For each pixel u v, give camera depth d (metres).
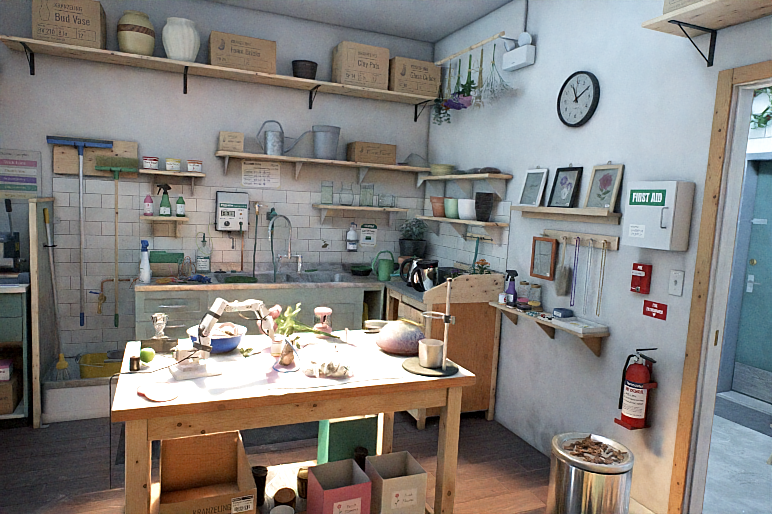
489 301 3.672
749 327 4.572
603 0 2.898
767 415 4.188
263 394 1.730
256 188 4.265
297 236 4.434
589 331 2.791
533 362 3.421
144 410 1.585
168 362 2.001
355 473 2.145
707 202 2.322
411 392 1.989
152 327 3.486
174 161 3.854
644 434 2.635
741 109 2.249
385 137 4.640
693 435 2.401
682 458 2.428
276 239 4.369
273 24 4.165
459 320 3.597
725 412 4.200
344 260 4.621
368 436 2.482
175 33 3.661
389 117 4.632
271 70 3.927
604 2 2.892
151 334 3.497
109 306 3.948
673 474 2.470
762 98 4.342
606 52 2.875
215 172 4.129
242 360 2.070
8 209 3.219
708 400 2.412
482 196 3.705
